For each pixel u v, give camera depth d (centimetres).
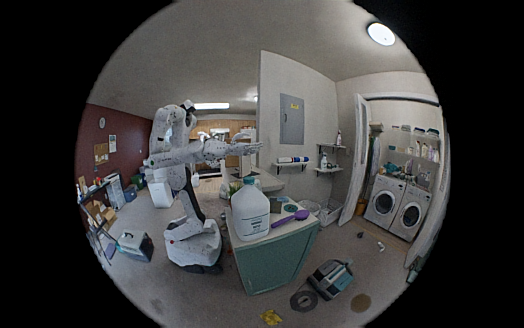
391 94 61.1
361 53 50.6
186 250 66.5
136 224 98.6
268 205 42.9
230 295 54.9
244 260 39.8
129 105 121.5
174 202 198.2
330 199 185.7
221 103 310.8
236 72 148.6
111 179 91.7
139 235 63.0
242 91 234.0
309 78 126.3
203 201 220.5
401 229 65.8
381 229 103.1
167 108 42.2
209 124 407.9
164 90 145.6
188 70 112.5
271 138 125.4
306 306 40.7
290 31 56.6
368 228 118.2
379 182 122.4
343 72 108.0
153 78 90.3
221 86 196.6
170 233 72.0
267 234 46.9
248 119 494.3
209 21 33.7
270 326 24.0
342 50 62.7
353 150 145.5
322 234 133.5
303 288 61.5
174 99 206.9
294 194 156.3
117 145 129.5
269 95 113.1
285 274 59.9
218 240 92.1
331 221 152.3
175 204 191.7
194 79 145.5
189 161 51.9
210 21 34.2
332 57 83.6
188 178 75.9
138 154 244.8
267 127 120.8
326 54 81.8
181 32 34.0
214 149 51.3
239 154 58.6
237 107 368.8
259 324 26.4
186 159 50.4
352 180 126.9
